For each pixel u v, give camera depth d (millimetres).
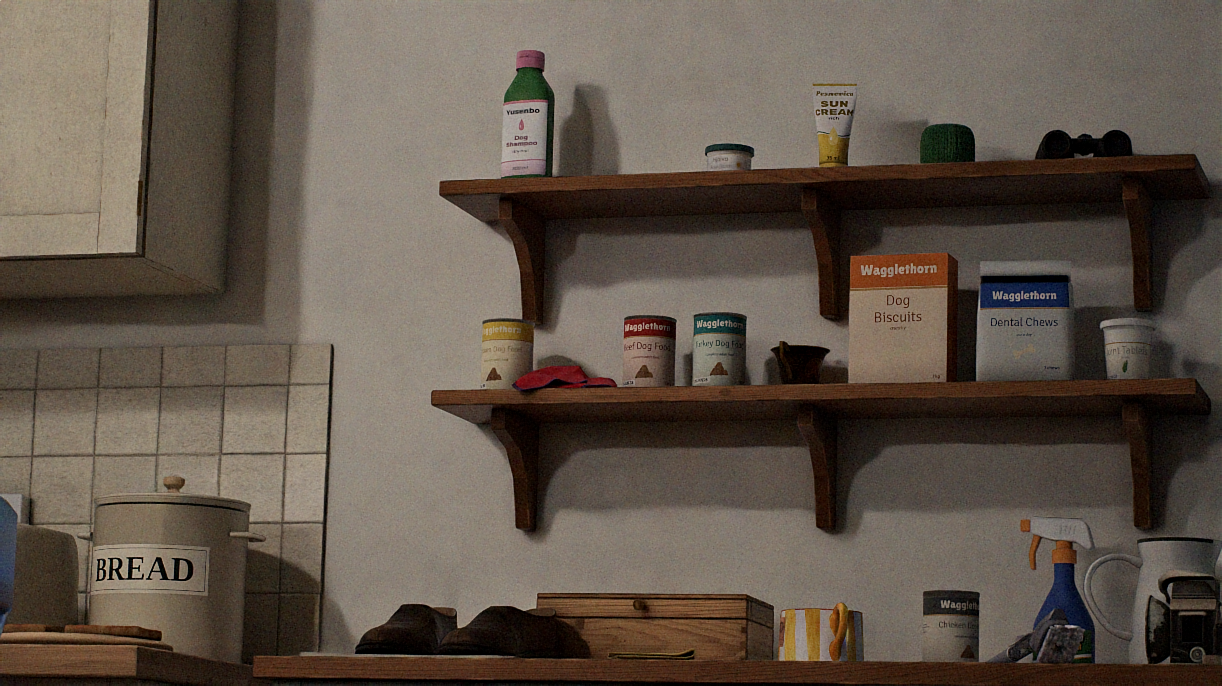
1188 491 4295
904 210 4473
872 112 4510
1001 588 4345
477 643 3975
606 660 3872
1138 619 4099
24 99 4555
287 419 4677
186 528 4403
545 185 4431
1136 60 4415
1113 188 4304
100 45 4535
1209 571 4100
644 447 4523
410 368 4645
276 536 4651
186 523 4404
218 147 4732
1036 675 3720
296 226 4735
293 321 4710
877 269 4353
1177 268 4350
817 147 4525
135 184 4473
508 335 4472
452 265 4653
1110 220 4387
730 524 4469
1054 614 3838
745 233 4534
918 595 4376
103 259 4498
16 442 4796
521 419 4493
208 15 4706
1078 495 4336
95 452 4756
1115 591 4300
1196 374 4318
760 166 4544
